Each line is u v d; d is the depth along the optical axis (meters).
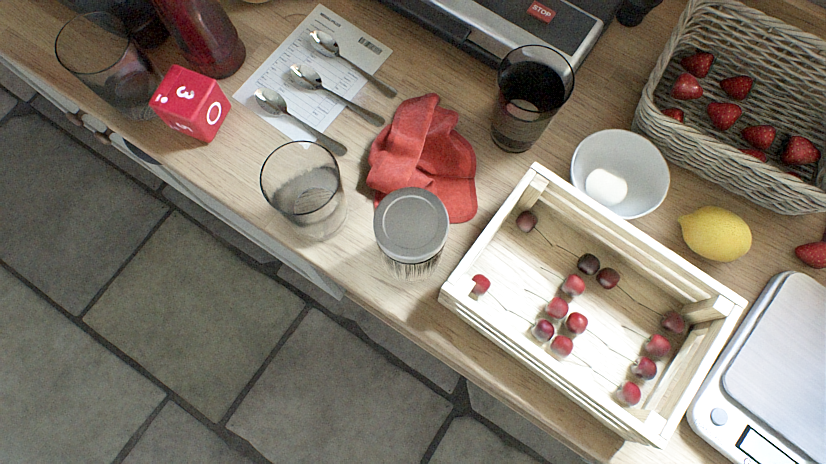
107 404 1.400
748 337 0.553
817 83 0.624
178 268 1.503
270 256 1.514
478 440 1.376
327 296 1.482
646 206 0.591
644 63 0.679
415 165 0.610
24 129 1.624
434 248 0.484
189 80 0.602
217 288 1.487
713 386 0.546
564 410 0.560
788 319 0.557
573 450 1.270
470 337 0.581
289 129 0.651
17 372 1.424
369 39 0.687
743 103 0.657
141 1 0.630
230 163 0.639
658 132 0.590
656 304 0.580
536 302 0.580
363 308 1.473
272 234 0.615
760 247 0.610
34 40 0.687
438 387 1.416
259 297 1.480
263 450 1.368
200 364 1.429
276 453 1.366
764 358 0.546
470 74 0.674
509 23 0.610
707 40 0.648
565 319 0.569
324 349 1.440
